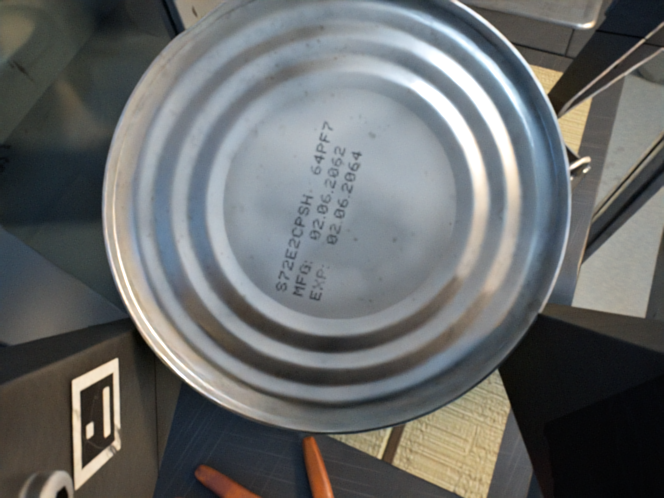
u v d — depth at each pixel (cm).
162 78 8.2
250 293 8.3
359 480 44.5
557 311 8.3
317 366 8.3
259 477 45.1
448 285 8.4
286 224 8.3
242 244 8.3
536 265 8.5
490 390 46.8
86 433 6.4
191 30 8.0
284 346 8.3
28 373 5.3
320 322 8.3
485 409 46.2
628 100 169.3
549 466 8.0
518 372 9.2
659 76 168.4
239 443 46.4
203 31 8.2
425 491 43.8
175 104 8.2
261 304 8.3
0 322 26.7
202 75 8.2
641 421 5.5
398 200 8.4
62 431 5.9
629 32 11.4
